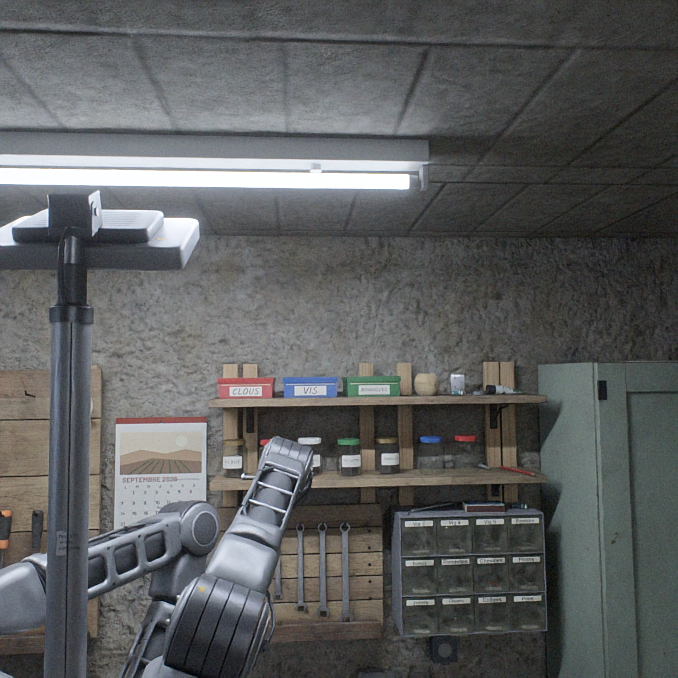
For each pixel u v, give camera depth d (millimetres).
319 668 1894
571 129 1138
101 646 1845
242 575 958
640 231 1963
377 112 1054
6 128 1107
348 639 1908
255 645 870
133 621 1864
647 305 2047
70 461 833
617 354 2030
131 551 1133
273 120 1083
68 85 947
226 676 859
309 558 1860
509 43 840
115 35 811
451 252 1914
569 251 2040
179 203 1591
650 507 1599
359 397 1733
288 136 1155
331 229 1889
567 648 1786
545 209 1687
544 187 1488
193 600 875
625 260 2049
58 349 841
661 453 1610
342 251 1981
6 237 917
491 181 1437
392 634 1920
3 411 1821
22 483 1812
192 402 1912
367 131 1135
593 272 2044
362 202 1599
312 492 1932
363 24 791
